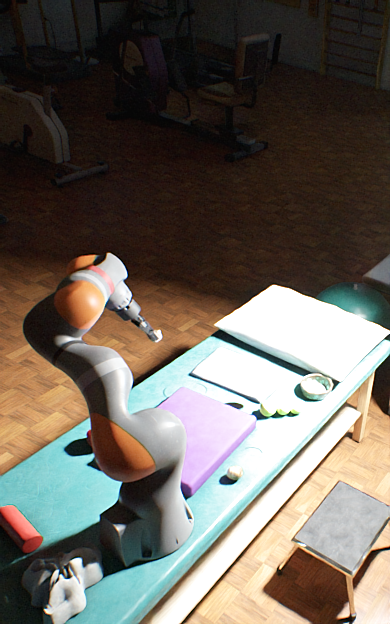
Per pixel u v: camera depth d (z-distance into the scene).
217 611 2.450
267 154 6.562
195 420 2.288
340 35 9.061
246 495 2.123
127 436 1.672
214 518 2.025
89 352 1.743
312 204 5.666
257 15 9.574
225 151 6.498
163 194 5.497
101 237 4.759
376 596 2.562
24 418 3.180
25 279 4.191
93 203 5.202
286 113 7.743
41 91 7.281
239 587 2.536
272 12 9.431
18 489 2.057
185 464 2.115
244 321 2.766
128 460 1.663
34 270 4.291
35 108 5.296
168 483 1.818
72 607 1.723
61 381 3.423
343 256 4.919
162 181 5.717
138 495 1.808
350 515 2.577
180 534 1.918
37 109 5.302
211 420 2.296
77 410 3.255
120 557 1.859
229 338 2.820
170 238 4.866
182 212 5.255
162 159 6.133
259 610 2.467
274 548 2.692
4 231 4.669
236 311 2.855
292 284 4.494
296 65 9.599
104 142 6.303
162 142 6.495
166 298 4.181
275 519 2.812
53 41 8.488
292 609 2.483
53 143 5.389
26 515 1.981
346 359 2.630
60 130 5.404
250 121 7.353
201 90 6.157
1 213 4.884
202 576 2.334
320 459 2.858
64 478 2.104
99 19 8.431
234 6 8.251
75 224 4.878
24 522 1.896
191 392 2.410
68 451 2.199
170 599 2.255
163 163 6.056
